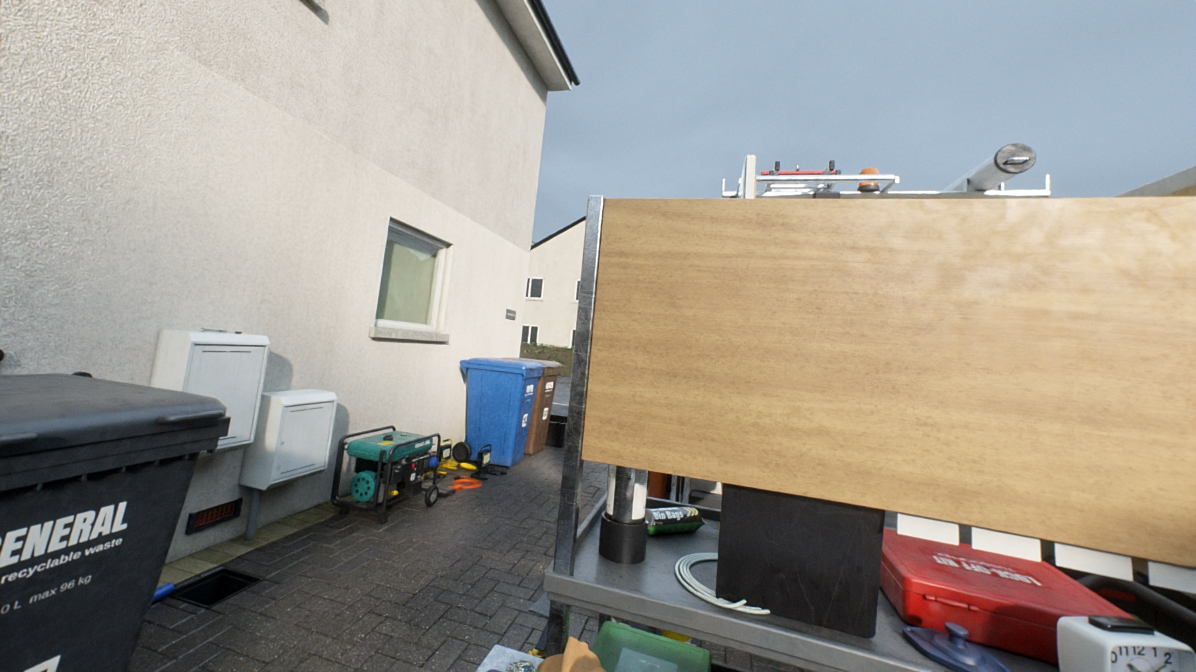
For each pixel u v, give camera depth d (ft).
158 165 7.099
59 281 6.151
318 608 6.732
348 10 10.470
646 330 2.587
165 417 3.561
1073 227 2.116
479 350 17.488
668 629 2.323
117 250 6.693
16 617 3.082
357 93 10.882
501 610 7.094
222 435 4.084
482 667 2.138
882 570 2.850
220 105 7.928
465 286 16.247
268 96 8.750
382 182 11.898
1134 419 1.975
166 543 3.859
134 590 3.688
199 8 7.550
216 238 7.980
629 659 3.280
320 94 9.880
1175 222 2.027
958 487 2.100
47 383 3.975
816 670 2.132
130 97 6.745
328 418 9.668
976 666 2.167
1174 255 2.013
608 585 2.434
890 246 2.306
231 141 8.127
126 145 6.727
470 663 5.901
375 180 11.649
